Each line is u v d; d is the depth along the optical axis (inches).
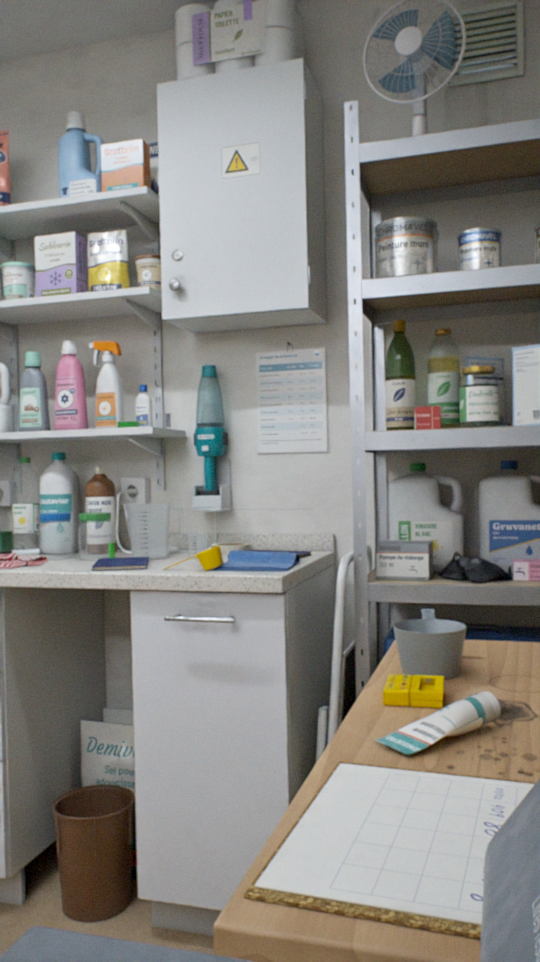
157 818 72.62
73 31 93.41
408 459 86.30
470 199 83.77
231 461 92.26
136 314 89.37
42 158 98.59
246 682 69.79
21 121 99.34
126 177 86.39
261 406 90.83
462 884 18.76
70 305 89.17
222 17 81.89
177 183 83.67
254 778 69.79
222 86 81.96
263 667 69.30
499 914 10.52
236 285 82.03
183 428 93.92
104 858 76.83
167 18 91.18
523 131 68.96
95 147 96.43
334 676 71.31
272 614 68.95
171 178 83.86
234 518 92.32
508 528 77.46
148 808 72.87
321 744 71.86
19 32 93.38
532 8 81.54
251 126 81.15
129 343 95.71
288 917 17.84
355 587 74.14
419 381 85.76
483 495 78.47
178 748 71.85
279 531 90.76
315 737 78.53
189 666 71.34
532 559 74.86
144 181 86.14
